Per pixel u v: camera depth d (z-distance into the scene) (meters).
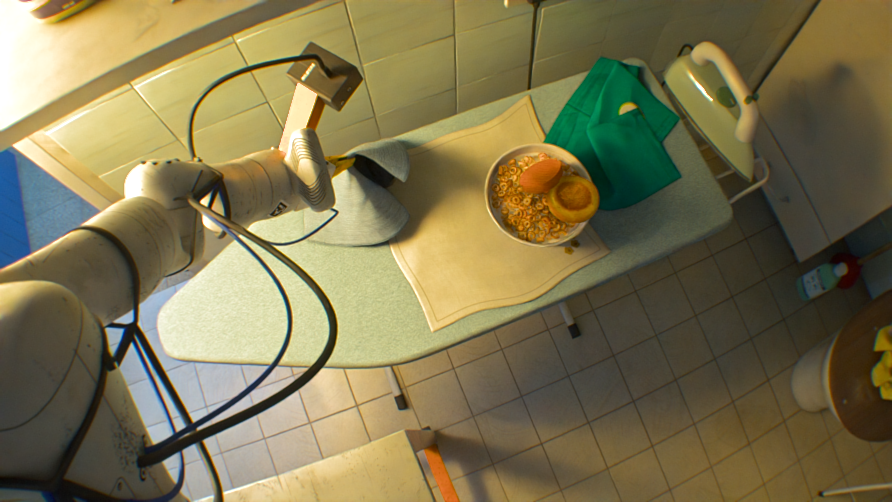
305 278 0.406
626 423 1.612
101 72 0.370
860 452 1.523
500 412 1.639
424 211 0.916
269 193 0.579
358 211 0.838
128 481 0.218
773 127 1.547
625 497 1.542
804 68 1.306
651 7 0.977
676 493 1.536
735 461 1.553
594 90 0.977
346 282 0.885
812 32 1.215
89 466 0.188
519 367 1.678
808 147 1.417
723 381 1.635
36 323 0.172
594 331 1.704
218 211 0.540
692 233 0.892
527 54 0.991
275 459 1.610
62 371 0.178
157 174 0.452
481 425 1.629
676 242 0.888
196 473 1.596
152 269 0.360
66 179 0.785
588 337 1.699
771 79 1.467
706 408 1.612
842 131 1.250
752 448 1.562
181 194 0.464
